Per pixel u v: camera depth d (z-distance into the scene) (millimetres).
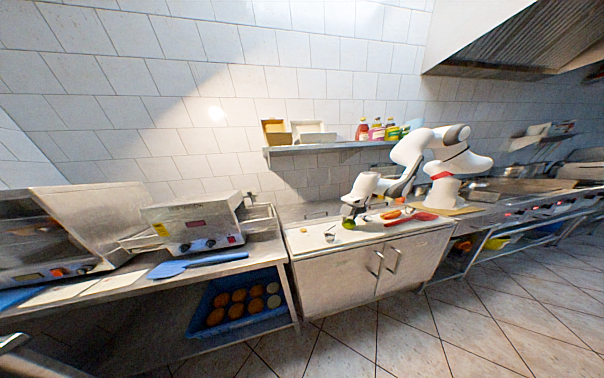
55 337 611
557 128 1357
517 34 849
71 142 713
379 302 956
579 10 806
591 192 972
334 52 815
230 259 491
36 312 364
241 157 927
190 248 536
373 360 676
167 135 791
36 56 586
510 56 954
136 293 411
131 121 733
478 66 957
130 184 615
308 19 733
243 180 991
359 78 900
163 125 770
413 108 1069
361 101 961
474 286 1010
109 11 583
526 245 1185
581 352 641
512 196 936
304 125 874
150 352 668
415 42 892
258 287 942
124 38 620
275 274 1103
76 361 650
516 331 737
